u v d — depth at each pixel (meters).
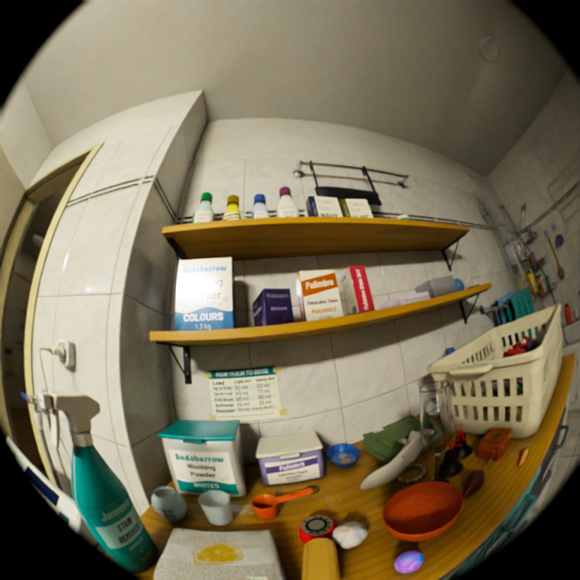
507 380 0.261
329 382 0.528
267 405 0.474
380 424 0.488
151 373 0.380
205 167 0.783
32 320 0.194
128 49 0.335
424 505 0.123
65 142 0.517
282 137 0.968
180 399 0.434
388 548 0.070
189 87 0.726
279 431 0.450
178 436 0.267
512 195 1.263
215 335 0.360
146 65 0.486
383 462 0.302
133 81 0.529
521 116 0.686
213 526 0.133
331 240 0.602
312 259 0.679
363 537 0.099
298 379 0.520
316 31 0.557
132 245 0.368
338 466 0.333
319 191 0.713
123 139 0.522
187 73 0.643
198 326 0.415
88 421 0.094
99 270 0.324
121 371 0.266
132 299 0.359
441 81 0.738
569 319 0.576
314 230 0.539
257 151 0.884
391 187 0.932
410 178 1.017
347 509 0.184
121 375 0.262
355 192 0.738
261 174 0.807
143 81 0.564
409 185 0.981
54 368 0.192
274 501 0.213
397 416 0.503
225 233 0.485
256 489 0.270
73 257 0.314
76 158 0.451
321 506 0.205
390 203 0.874
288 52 0.667
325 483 0.281
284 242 0.574
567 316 0.607
